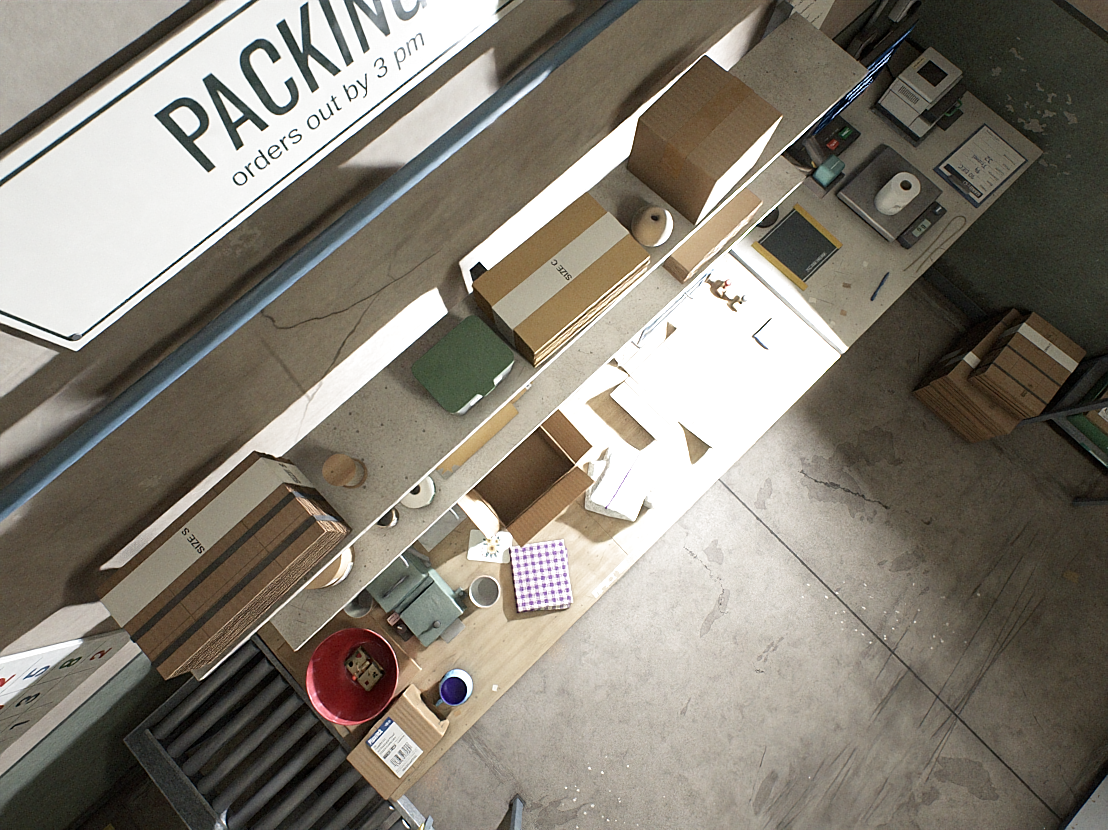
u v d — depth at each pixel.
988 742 2.580
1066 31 1.883
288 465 1.004
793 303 2.024
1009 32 2.001
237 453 1.031
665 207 1.145
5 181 0.435
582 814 2.515
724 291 2.007
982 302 2.860
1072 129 2.061
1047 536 2.758
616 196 1.149
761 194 1.529
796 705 2.606
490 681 1.777
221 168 0.562
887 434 2.851
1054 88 2.016
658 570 2.718
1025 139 2.155
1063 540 2.755
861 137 2.154
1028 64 2.024
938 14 2.125
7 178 0.435
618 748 2.567
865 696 2.615
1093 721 2.599
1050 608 2.694
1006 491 2.799
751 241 2.069
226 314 0.672
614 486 1.863
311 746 1.761
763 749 2.570
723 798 2.530
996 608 2.692
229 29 0.470
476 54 0.708
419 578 1.642
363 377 1.175
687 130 1.008
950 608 2.691
